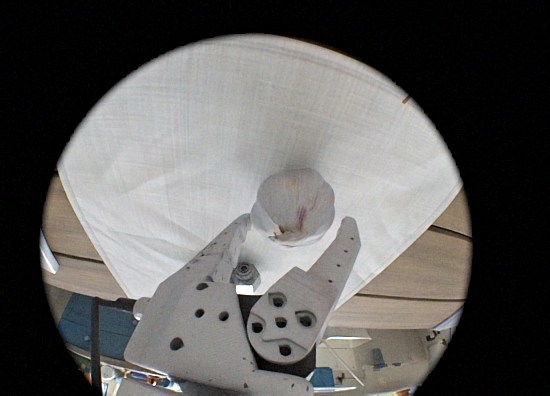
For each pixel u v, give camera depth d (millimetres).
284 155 109
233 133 101
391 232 149
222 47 70
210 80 81
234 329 52
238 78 81
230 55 73
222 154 110
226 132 100
